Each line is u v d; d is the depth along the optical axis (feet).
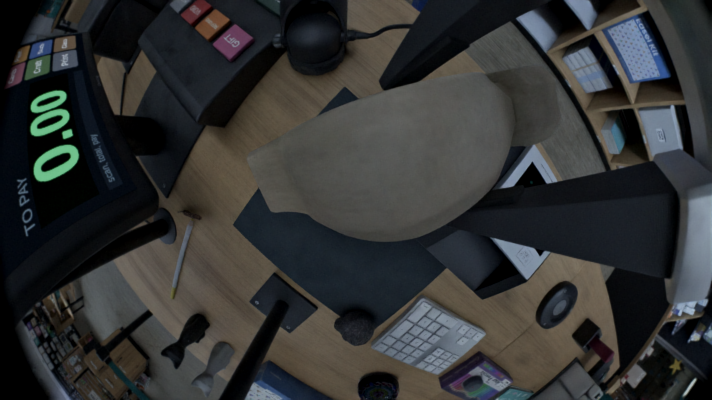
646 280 2.696
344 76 0.790
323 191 0.178
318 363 1.028
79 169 0.213
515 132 0.278
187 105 0.604
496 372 0.973
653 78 1.345
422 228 0.168
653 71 1.269
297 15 0.640
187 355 4.791
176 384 5.303
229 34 0.587
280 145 0.236
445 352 0.977
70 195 0.177
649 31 0.896
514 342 1.040
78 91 0.227
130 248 0.605
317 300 0.949
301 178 0.202
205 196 0.859
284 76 0.783
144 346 4.916
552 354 1.101
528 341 1.047
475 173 0.170
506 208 0.168
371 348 1.006
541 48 3.273
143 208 0.356
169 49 0.562
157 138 0.732
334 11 0.655
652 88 1.557
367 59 0.779
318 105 0.808
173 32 0.558
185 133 0.788
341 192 0.164
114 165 0.311
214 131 0.812
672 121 1.292
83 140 0.237
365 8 0.736
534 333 1.037
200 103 0.607
